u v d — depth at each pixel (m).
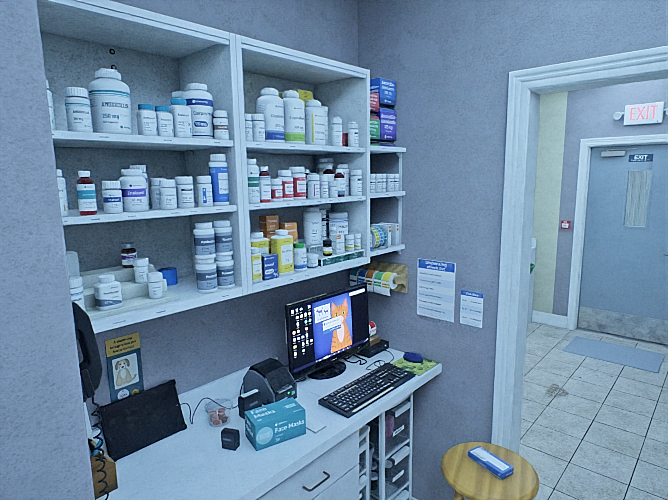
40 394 0.601
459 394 1.994
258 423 1.401
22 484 0.596
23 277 0.573
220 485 1.253
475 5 1.718
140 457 1.385
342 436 1.521
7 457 0.580
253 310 1.801
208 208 1.266
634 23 1.394
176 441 1.466
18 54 0.546
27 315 0.581
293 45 1.819
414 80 1.939
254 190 1.394
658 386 3.656
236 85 1.287
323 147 1.590
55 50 1.192
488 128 1.748
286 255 1.519
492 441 1.896
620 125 4.443
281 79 1.778
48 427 0.613
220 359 1.704
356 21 2.090
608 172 4.629
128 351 1.429
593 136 4.614
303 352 1.792
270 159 1.777
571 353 4.347
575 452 2.817
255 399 1.610
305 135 1.590
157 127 1.151
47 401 0.608
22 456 0.593
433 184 1.943
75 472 0.645
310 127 1.576
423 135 1.944
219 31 1.229
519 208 1.699
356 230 1.860
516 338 1.787
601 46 1.460
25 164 0.563
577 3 1.490
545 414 3.262
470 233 1.857
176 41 1.266
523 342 1.857
